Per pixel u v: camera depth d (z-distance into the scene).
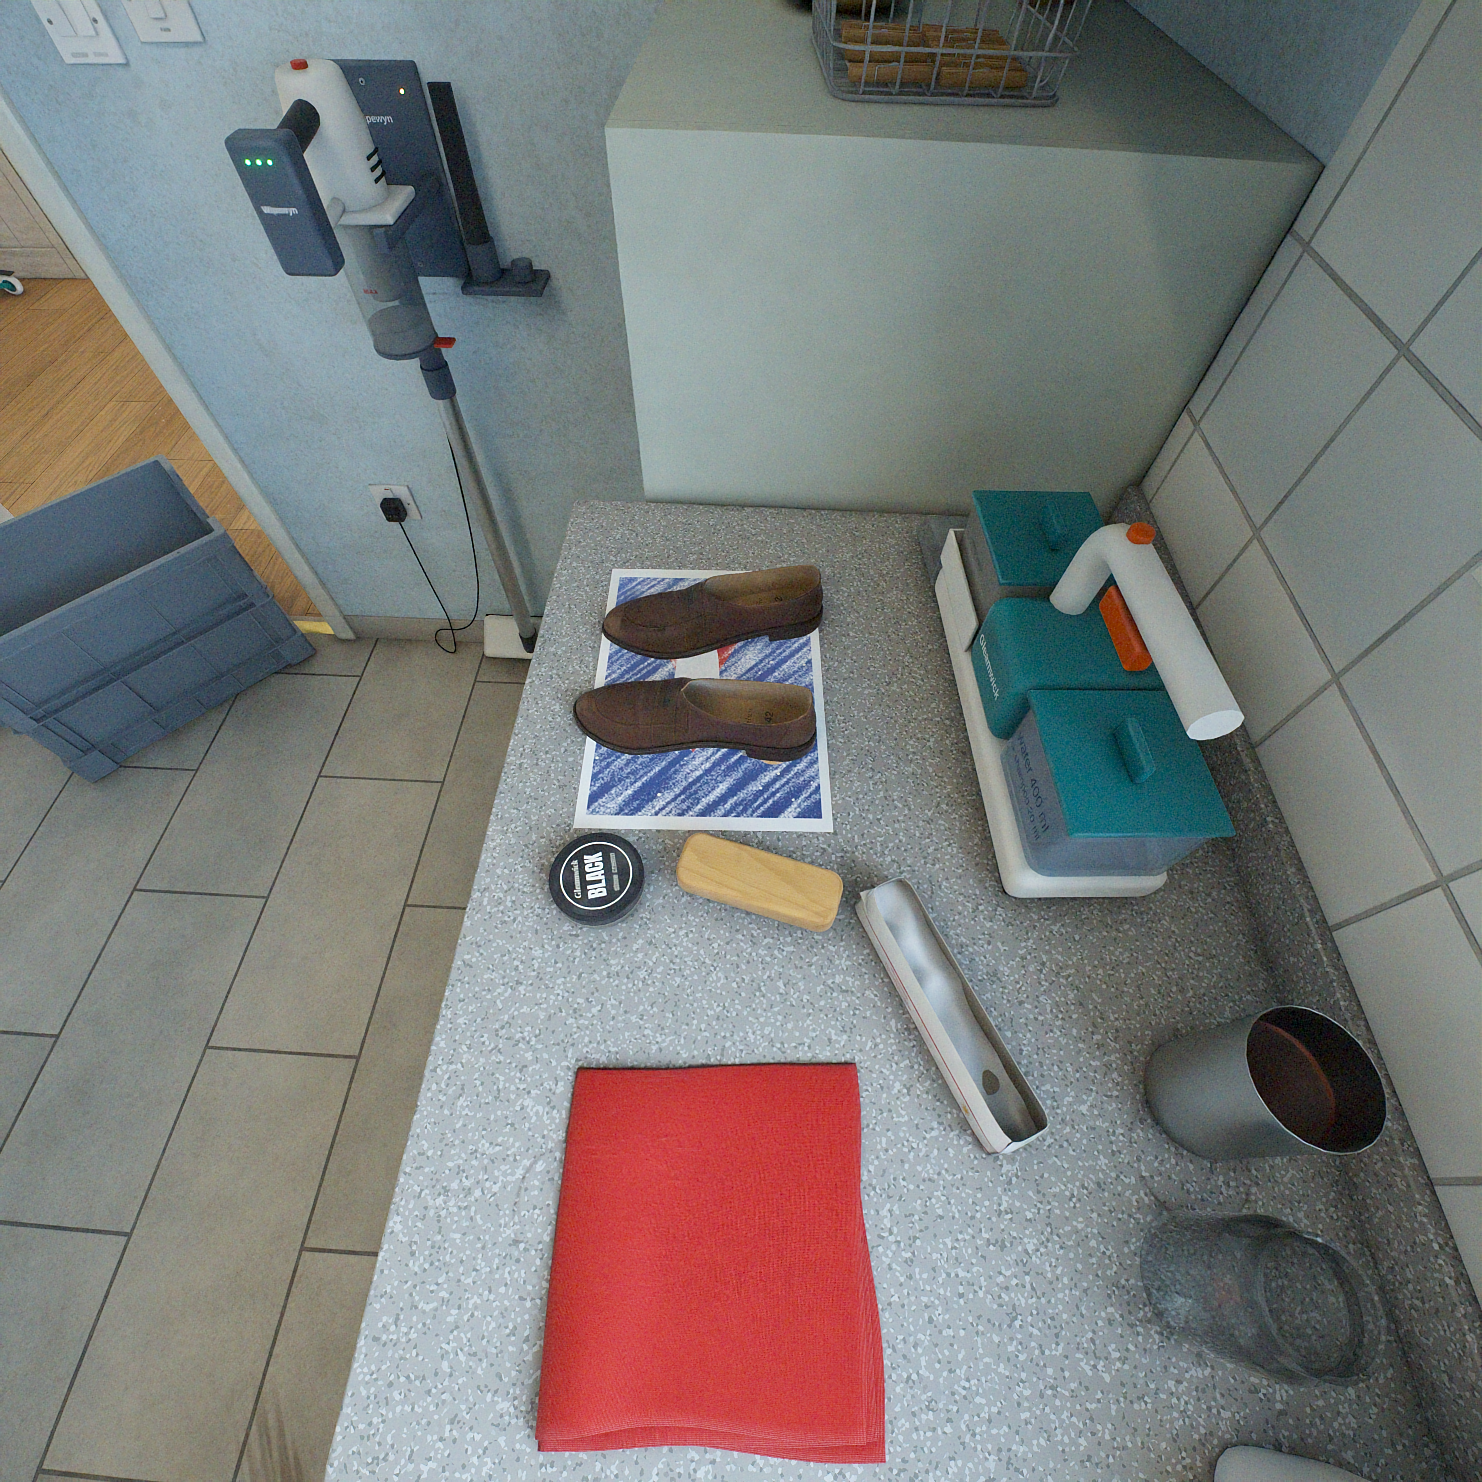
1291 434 0.516
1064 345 0.612
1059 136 0.506
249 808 1.557
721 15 0.689
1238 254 0.544
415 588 1.686
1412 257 0.418
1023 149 0.495
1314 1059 0.397
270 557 2.001
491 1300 0.388
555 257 1.057
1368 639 0.444
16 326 2.718
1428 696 0.401
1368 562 0.446
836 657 0.652
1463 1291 0.355
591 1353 0.361
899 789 0.575
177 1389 1.017
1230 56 0.601
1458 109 0.388
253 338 1.177
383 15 0.828
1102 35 0.684
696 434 0.704
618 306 1.115
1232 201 0.514
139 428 2.341
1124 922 0.516
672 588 0.696
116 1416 0.997
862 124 0.509
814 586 0.656
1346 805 0.455
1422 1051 0.393
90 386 2.481
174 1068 1.262
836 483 0.747
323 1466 0.976
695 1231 0.404
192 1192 1.157
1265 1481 0.321
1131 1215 0.415
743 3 0.721
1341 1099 0.379
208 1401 1.011
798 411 0.678
